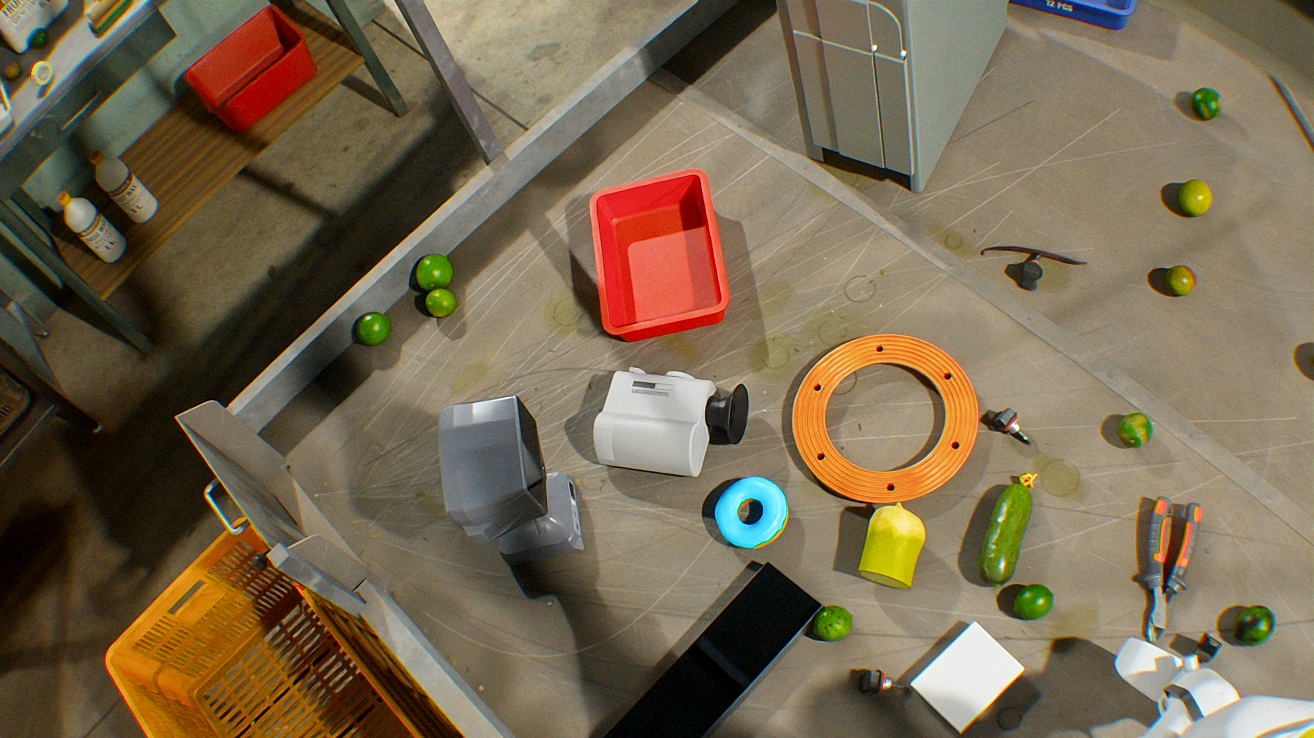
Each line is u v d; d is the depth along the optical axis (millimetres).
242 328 2800
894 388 1547
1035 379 1504
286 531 1538
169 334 2856
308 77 2797
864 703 1352
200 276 2927
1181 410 1430
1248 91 1644
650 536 1524
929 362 1531
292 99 2792
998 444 1473
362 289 1752
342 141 3038
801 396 1550
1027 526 1410
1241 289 1489
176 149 2822
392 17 3252
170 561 2516
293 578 1339
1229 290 1493
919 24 1400
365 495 1654
